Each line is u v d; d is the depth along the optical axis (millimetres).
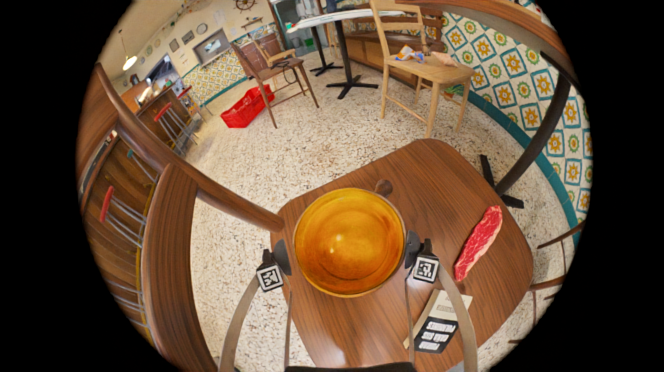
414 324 106
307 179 859
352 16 694
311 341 113
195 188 116
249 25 2345
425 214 199
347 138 997
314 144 1029
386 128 980
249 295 70
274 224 219
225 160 1186
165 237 59
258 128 1367
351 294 107
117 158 510
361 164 844
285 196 818
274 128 1286
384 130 972
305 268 137
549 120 118
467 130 814
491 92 719
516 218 386
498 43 417
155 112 1278
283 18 4433
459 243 156
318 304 152
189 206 98
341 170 848
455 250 152
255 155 1112
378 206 171
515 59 355
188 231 84
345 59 1225
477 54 659
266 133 1269
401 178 247
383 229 174
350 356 90
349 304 146
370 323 123
